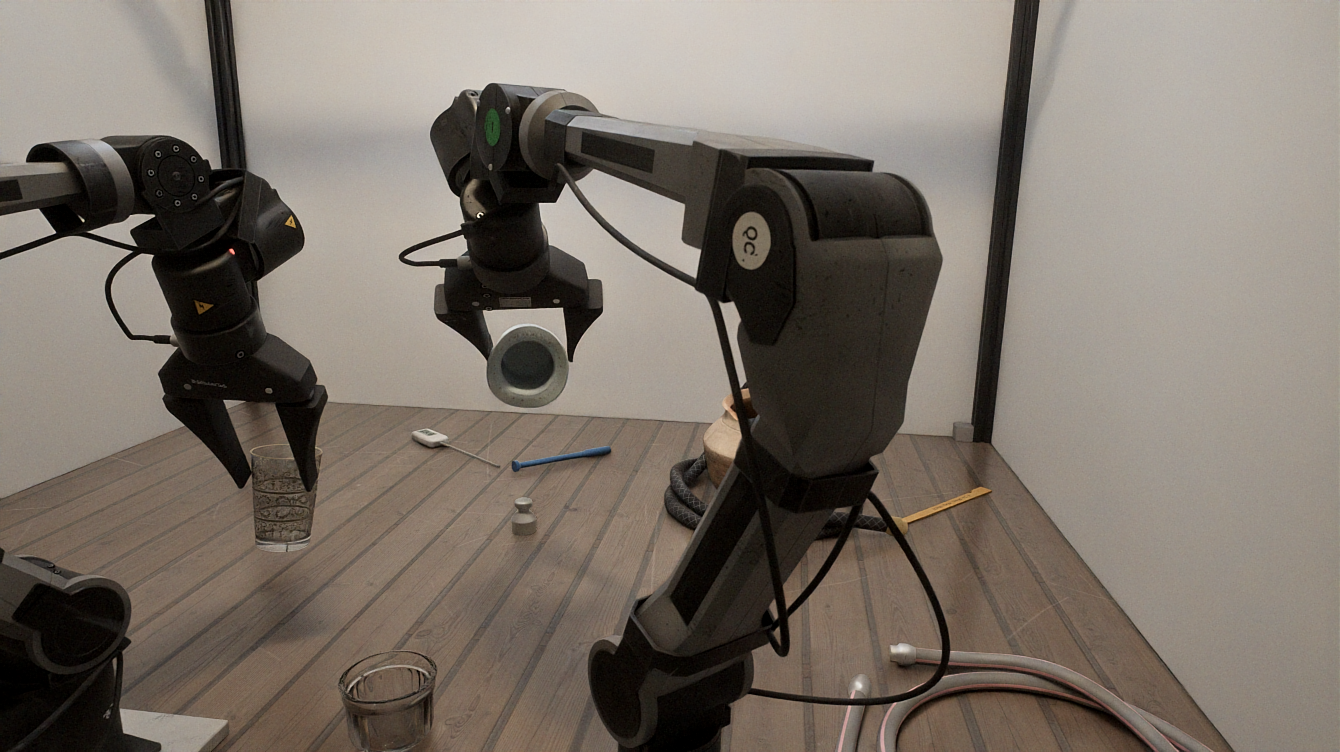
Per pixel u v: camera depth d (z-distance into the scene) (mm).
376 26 1448
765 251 337
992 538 1043
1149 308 840
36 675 545
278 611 839
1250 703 634
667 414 1531
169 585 888
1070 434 1048
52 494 1134
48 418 1181
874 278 340
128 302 1314
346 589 886
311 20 1462
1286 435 605
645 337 1504
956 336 1428
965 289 1409
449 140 614
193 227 604
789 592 895
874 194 351
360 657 761
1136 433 856
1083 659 778
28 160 542
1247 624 643
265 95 1503
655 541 1017
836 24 1346
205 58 1460
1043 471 1146
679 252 1462
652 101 1412
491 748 642
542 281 676
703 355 1497
